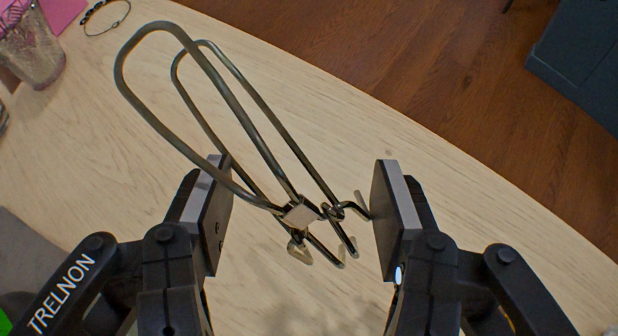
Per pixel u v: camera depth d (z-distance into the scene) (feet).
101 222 0.803
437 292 0.218
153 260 0.232
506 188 0.796
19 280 0.697
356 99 0.916
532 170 3.346
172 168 0.858
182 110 0.928
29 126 0.955
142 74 0.996
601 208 3.082
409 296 0.198
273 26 4.299
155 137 0.898
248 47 1.009
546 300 0.200
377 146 0.858
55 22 1.095
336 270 0.742
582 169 3.307
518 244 0.735
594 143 3.439
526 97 3.740
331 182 0.825
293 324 0.696
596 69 3.022
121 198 0.829
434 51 4.043
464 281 0.245
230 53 1.004
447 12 4.353
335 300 0.715
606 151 3.382
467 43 4.102
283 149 0.865
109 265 0.228
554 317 0.185
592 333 0.603
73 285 0.198
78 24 1.159
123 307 0.253
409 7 4.390
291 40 4.177
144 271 0.222
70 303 0.185
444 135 3.562
